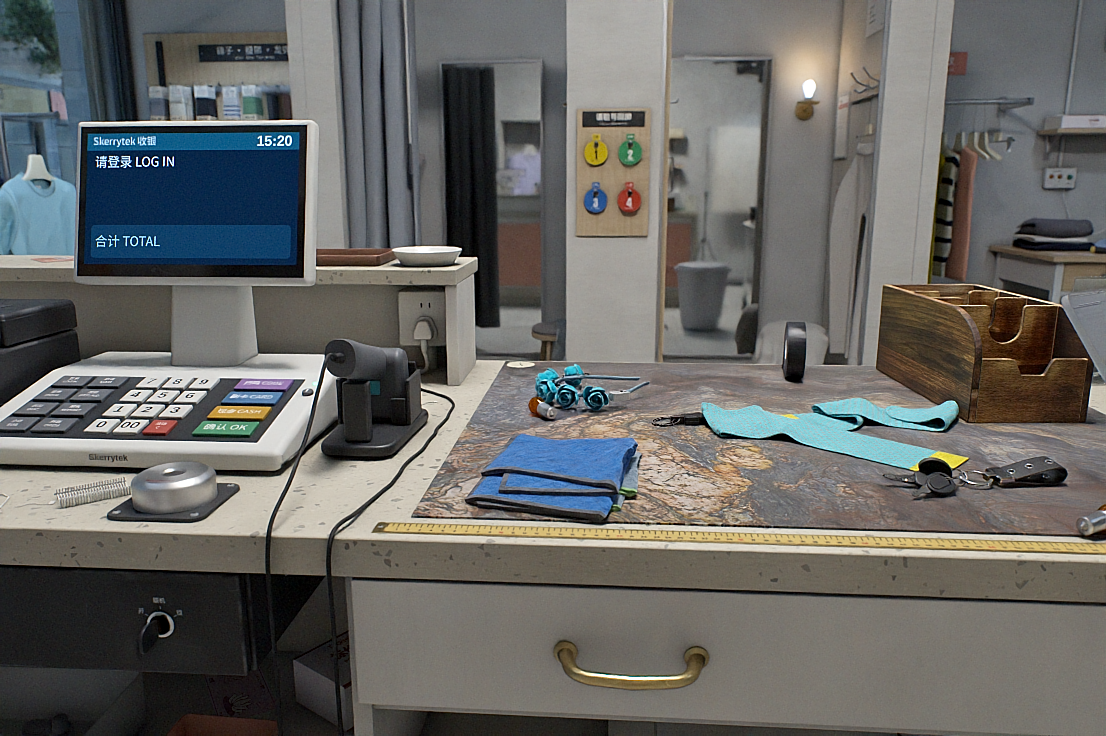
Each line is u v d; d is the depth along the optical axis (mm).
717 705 713
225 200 1013
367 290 1331
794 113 4434
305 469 870
